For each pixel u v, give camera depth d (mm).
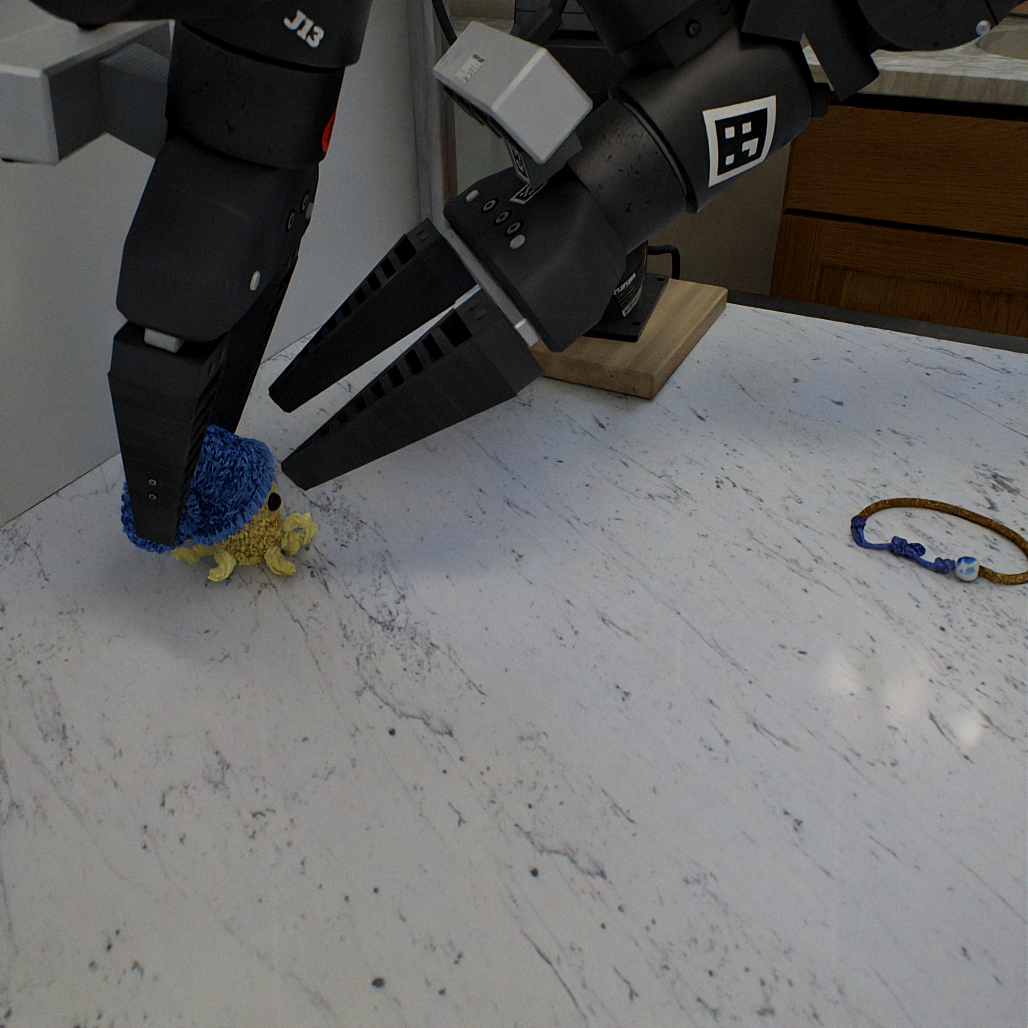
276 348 571
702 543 415
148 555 413
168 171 278
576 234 328
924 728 329
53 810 305
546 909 275
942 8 312
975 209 1174
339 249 602
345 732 330
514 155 356
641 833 296
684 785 310
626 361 525
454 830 297
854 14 360
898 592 387
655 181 348
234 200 280
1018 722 330
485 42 341
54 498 450
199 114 281
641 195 349
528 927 271
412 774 315
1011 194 1149
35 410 433
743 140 346
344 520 433
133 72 289
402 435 343
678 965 261
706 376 542
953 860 286
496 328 318
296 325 583
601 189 346
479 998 254
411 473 464
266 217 290
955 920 271
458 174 1831
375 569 404
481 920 273
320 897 279
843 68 336
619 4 332
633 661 357
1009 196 1151
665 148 348
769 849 290
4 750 326
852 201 1233
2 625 378
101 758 322
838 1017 249
